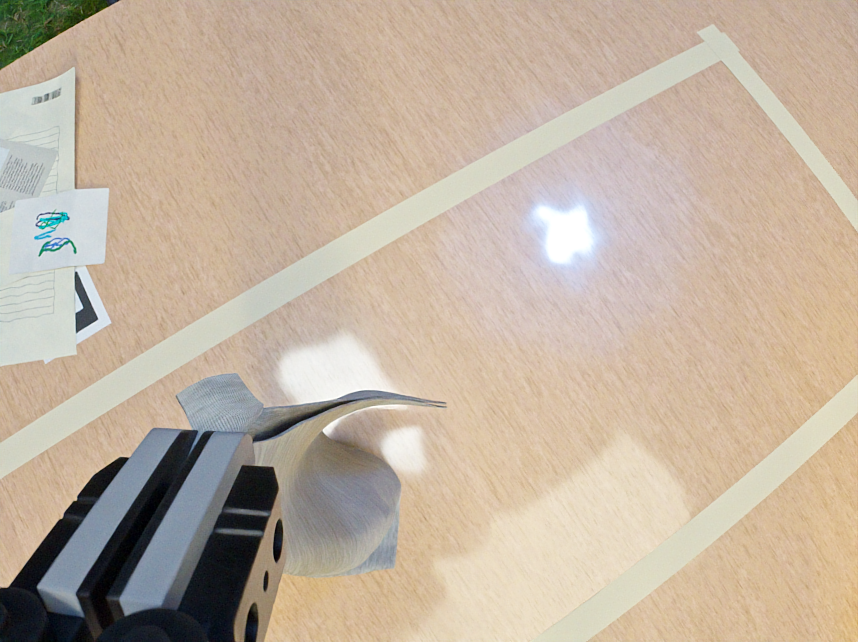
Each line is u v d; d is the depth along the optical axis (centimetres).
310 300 46.9
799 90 55.3
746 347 48.2
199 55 51.8
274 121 50.5
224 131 50.0
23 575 6.1
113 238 47.1
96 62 51.1
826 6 58.7
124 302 45.9
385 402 23.9
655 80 54.1
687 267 49.6
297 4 53.7
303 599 41.5
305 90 51.4
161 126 49.8
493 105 52.2
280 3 53.7
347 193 49.3
